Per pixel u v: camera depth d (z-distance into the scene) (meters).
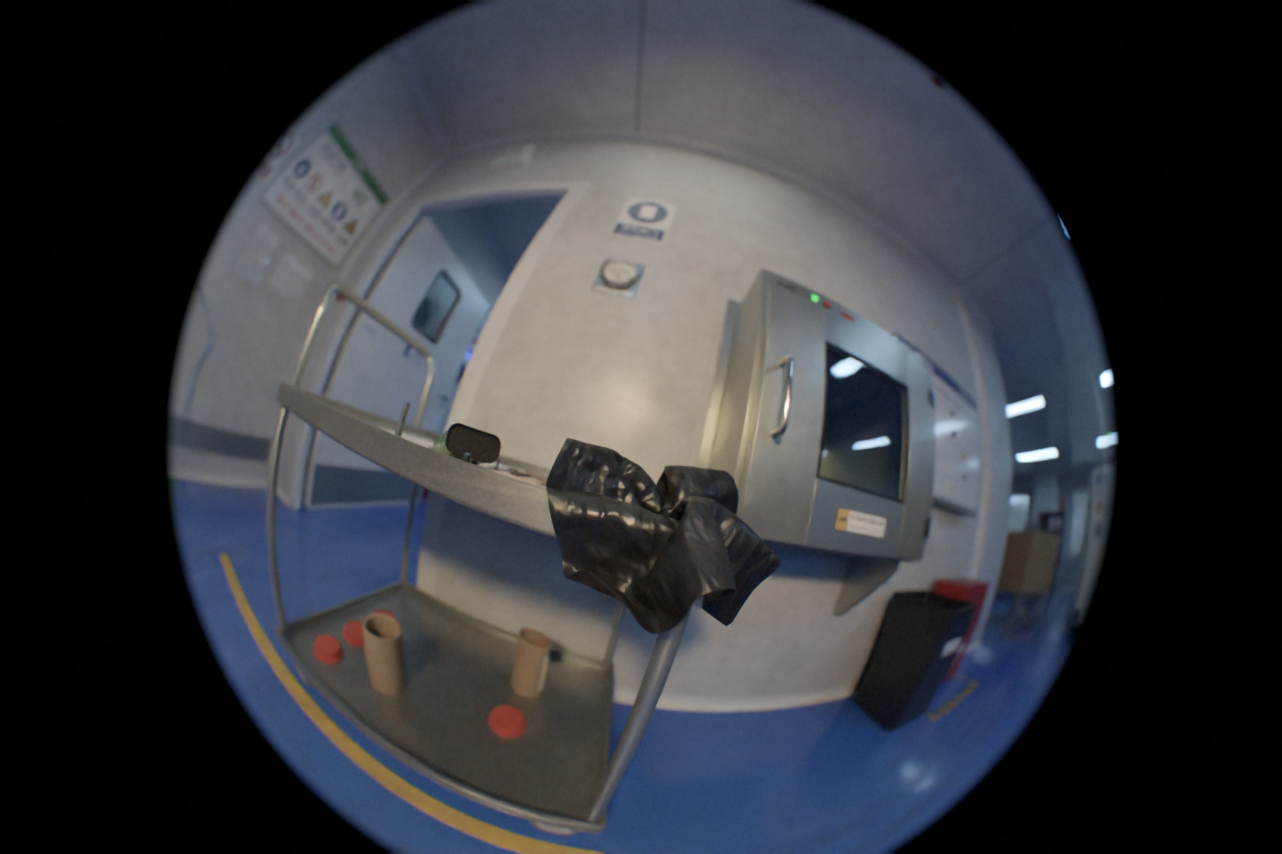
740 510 0.543
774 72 0.405
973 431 0.932
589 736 0.409
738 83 0.564
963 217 0.532
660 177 1.043
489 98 0.671
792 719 0.613
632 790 0.326
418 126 0.631
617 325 0.896
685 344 0.896
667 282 0.931
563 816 0.170
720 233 0.987
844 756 0.351
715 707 0.711
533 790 0.214
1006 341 0.996
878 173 0.742
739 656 0.759
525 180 1.021
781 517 0.544
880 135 0.472
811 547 0.575
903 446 0.612
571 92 0.748
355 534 0.982
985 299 0.908
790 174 1.102
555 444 0.834
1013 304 0.652
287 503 0.698
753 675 0.748
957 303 1.105
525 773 0.251
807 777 0.313
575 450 0.270
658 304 0.915
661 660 0.222
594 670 0.687
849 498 0.556
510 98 0.719
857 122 0.484
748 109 0.733
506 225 2.112
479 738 0.295
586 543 0.218
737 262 0.964
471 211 1.807
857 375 0.849
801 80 0.388
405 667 0.376
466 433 0.283
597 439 0.841
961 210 0.501
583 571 0.186
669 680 0.740
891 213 0.961
